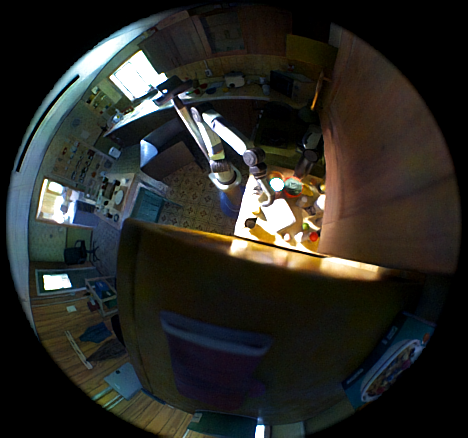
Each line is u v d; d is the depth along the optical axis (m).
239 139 0.461
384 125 0.055
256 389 0.074
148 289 0.131
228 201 1.663
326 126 0.261
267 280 0.112
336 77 0.110
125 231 0.153
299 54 0.129
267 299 0.110
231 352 0.088
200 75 1.019
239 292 0.115
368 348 0.060
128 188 1.267
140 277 0.135
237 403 0.064
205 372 0.090
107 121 1.550
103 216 1.329
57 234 1.159
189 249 0.128
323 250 0.236
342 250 0.168
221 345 0.089
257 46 0.379
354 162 0.153
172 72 0.883
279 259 0.169
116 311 1.422
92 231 2.411
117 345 0.737
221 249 0.133
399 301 0.062
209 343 0.091
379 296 0.080
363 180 0.131
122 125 1.489
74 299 0.852
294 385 0.075
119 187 1.316
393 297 0.070
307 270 0.115
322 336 0.090
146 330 0.125
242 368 0.087
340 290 0.097
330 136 0.243
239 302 0.113
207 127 0.552
